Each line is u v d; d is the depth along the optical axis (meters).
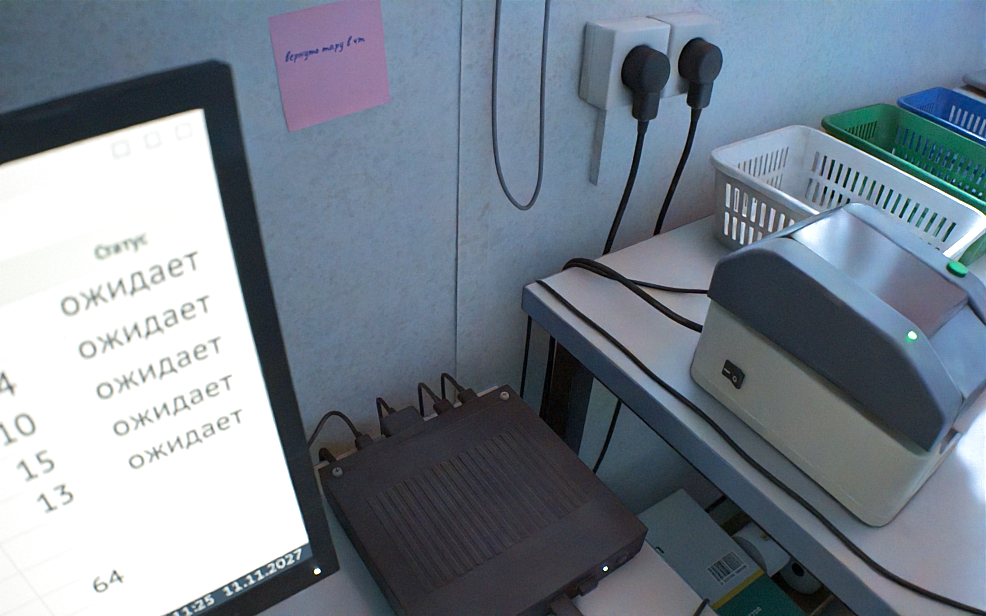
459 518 0.471
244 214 0.240
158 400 0.253
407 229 0.526
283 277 0.482
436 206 0.531
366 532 0.458
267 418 0.292
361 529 0.460
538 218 0.607
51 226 0.198
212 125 0.217
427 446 0.523
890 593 0.354
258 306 0.262
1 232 0.188
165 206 0.221
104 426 0.242
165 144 0.211
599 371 0.531
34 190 0.190
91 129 0.192
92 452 0.243
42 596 0.254
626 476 1.044
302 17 0.386
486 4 0.454
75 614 0.269
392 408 0.572
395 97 0.456
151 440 0.258
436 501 0.482
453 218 0.548
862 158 0.651
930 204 0.601
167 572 0.294
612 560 0.459
